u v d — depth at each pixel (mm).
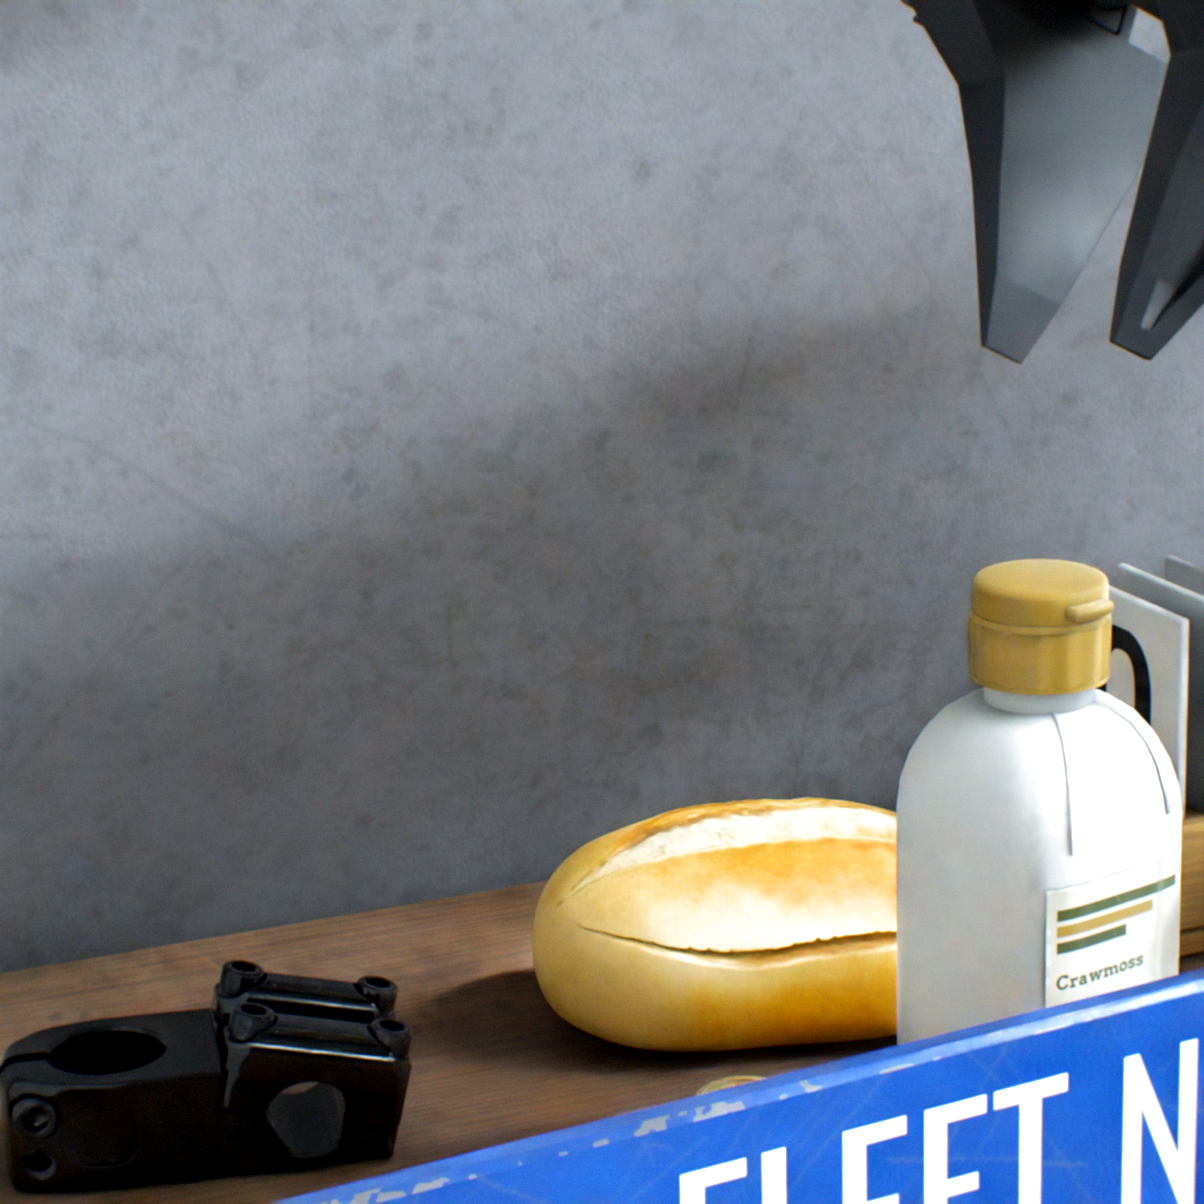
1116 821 729
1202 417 1075
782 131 994
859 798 1062
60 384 929
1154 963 746
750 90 986
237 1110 809
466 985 934
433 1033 902
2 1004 931
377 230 953
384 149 948
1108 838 728
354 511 972
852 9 992
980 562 1057
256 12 924
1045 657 725
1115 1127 496
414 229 957
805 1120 468
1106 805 727
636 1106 853
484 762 1009
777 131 993
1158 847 739
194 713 969
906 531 1044
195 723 970
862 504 1036
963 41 684
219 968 952
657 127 978
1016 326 675
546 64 960
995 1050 482
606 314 987
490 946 962
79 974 951
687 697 1030
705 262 995
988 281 673
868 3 994
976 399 1042
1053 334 1047
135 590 953
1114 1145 497
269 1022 809
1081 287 1046
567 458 994
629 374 995
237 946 968
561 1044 892
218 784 978
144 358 937
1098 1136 495
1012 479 1054
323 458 964
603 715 1020
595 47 964
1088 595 725
